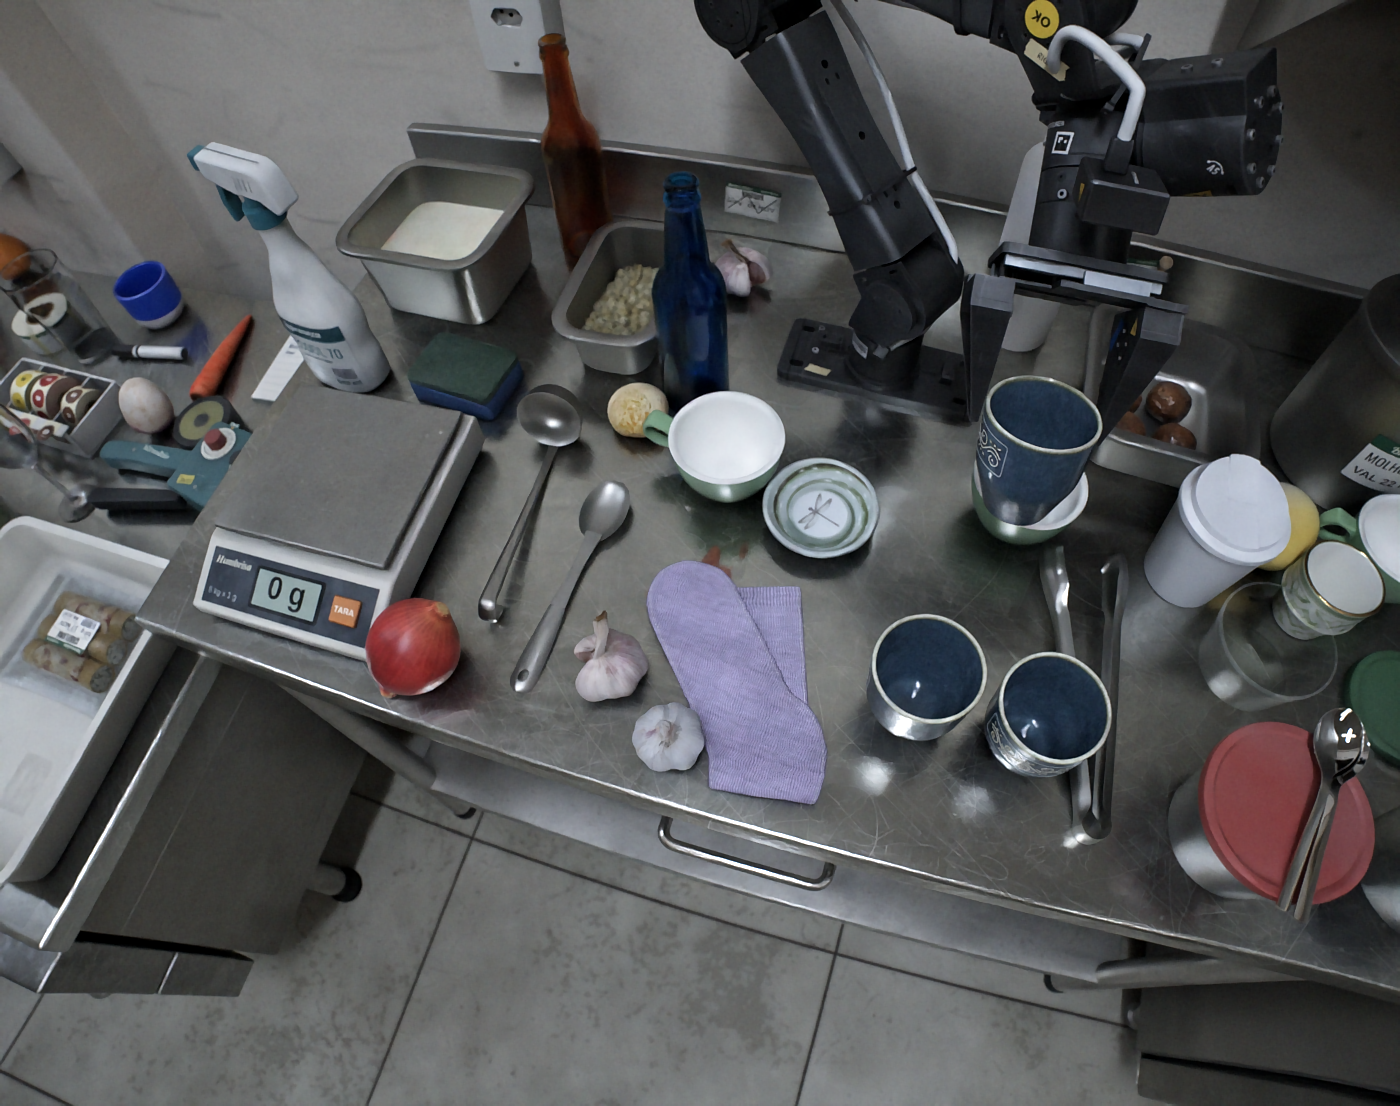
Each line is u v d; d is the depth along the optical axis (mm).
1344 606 599
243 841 967
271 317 1087
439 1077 1202
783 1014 1239
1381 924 504
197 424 945
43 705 799
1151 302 443
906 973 1262
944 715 580
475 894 1352
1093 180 378
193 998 1264
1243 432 648
